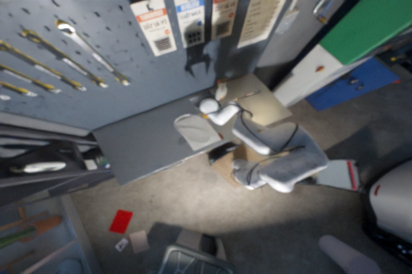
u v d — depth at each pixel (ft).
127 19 1.249
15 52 1.125
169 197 5.242
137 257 4.727
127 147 2.804
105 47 1.403
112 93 2.071
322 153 0.940
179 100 3.095
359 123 6.062
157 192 5.290
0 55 1.133
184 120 2.962
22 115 1.783
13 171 2.575
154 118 2.977
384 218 3.867
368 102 6.341
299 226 4.982
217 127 2.922
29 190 2.642
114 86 1.954
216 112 1.509
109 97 2.128
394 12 1.819
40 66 1.294
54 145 2.880
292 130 0.932
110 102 2.250
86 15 1.110
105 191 5.299
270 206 5.160
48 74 1.431
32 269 3.392
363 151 5.725
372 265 3.770
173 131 2.897
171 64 1.990
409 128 6.000
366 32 2.129
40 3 0.954
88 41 1.291
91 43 1.317
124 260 4.703
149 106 2.868
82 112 2.208
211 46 1.969
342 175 4.495
